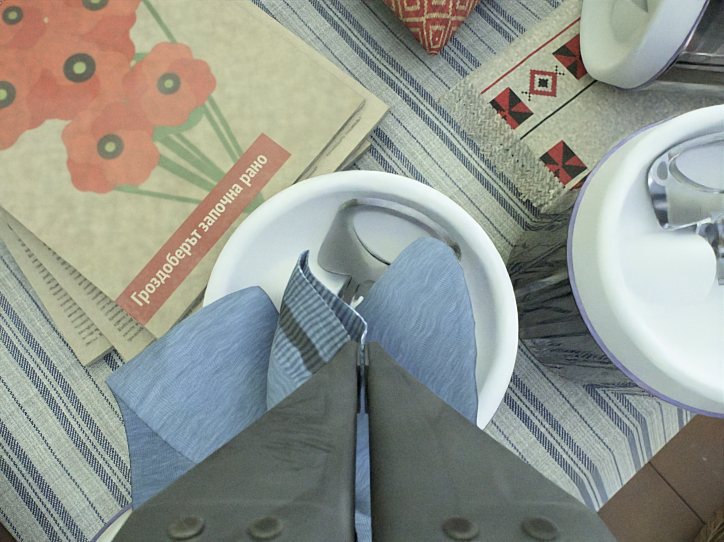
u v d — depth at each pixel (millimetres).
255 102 337
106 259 319
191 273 318
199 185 327
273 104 337
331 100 337
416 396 118
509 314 196
